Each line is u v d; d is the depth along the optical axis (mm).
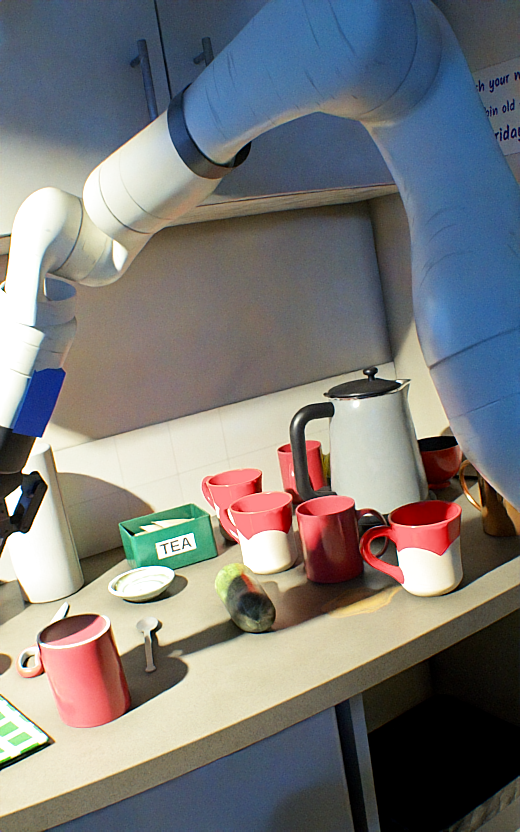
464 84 427
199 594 1064
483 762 1388
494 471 404
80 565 1255
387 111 432
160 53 966
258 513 1059
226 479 1298
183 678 837
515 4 1061
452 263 400
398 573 940
